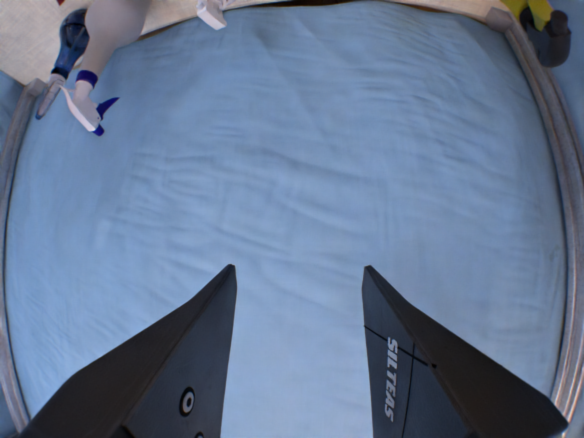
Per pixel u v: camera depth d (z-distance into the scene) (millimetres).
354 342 263
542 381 210
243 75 321
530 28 125
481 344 239
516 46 269
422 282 256
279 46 333
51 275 319
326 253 282
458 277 254
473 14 295
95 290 307
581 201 200
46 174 359
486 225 262
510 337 230
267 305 277
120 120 348
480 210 265
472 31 298
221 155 304
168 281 287
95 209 327
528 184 254
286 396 259
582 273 193
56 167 359
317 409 253
